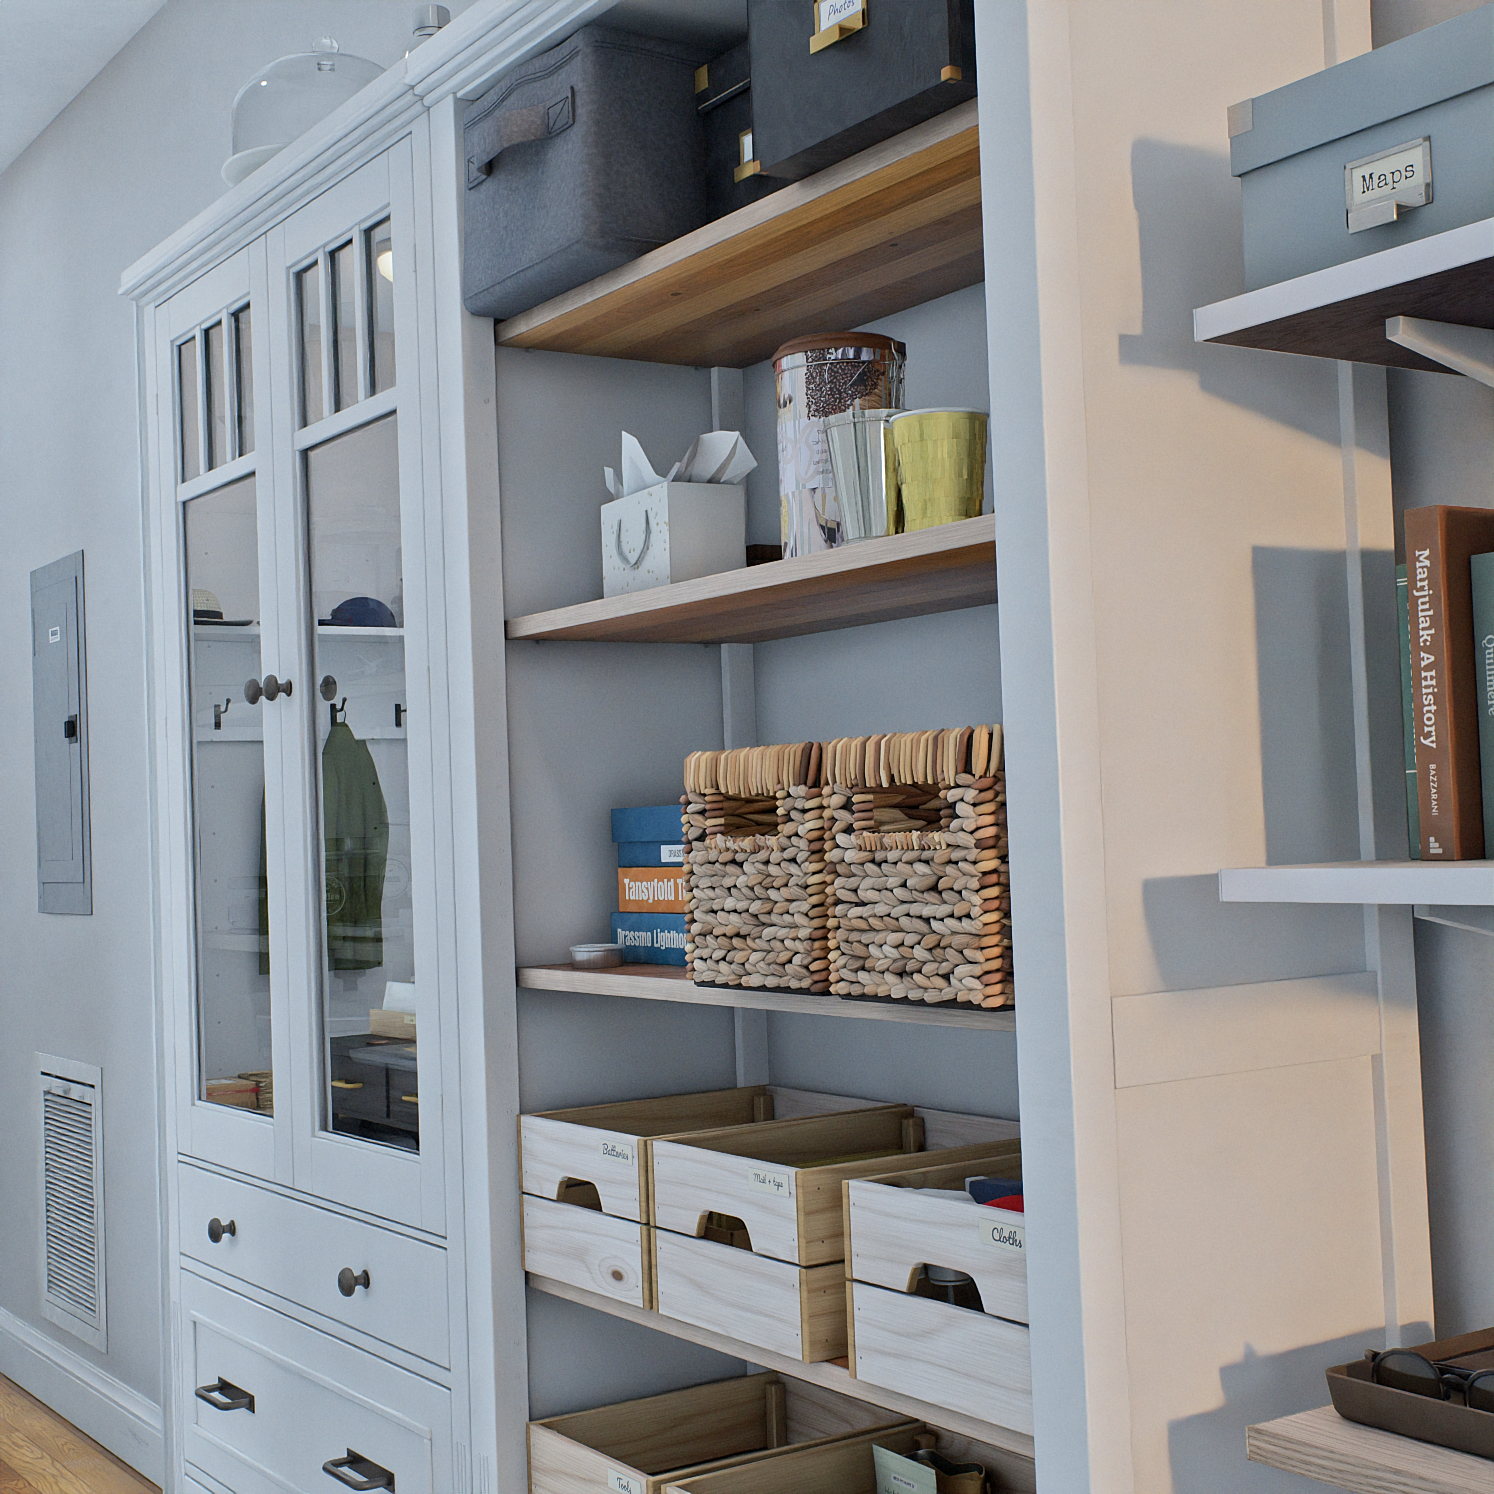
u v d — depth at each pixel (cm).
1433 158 125.6
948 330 199.0
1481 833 137.2
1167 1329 141.8
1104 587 142.3
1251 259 137.1
